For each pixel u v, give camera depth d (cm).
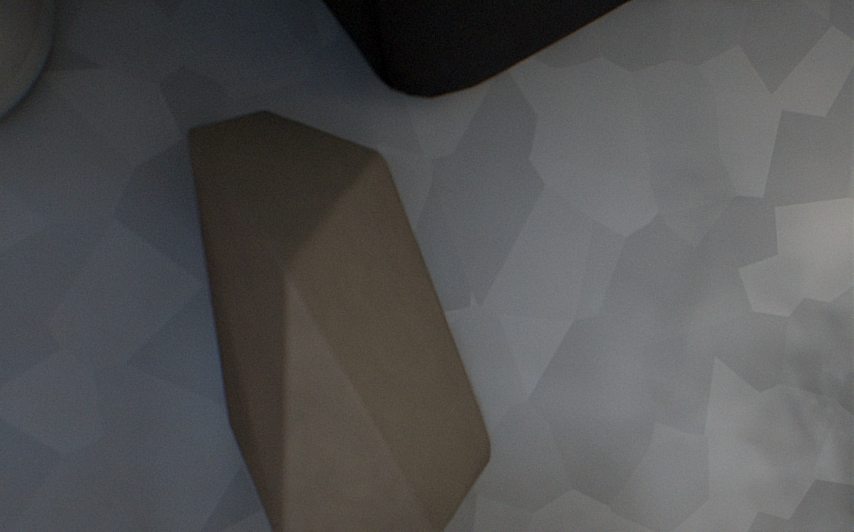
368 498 11.6
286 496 11.2
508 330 14.2
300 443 10.9
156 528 12.5
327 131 13.1
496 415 14.2
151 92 12.3
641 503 15.1
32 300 11.9
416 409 12.1
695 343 15.3
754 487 15.8
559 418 14.5
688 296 15.2
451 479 12.7
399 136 13.5
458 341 13.9
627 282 14.8
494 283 14.1
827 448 16.3
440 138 13.7
